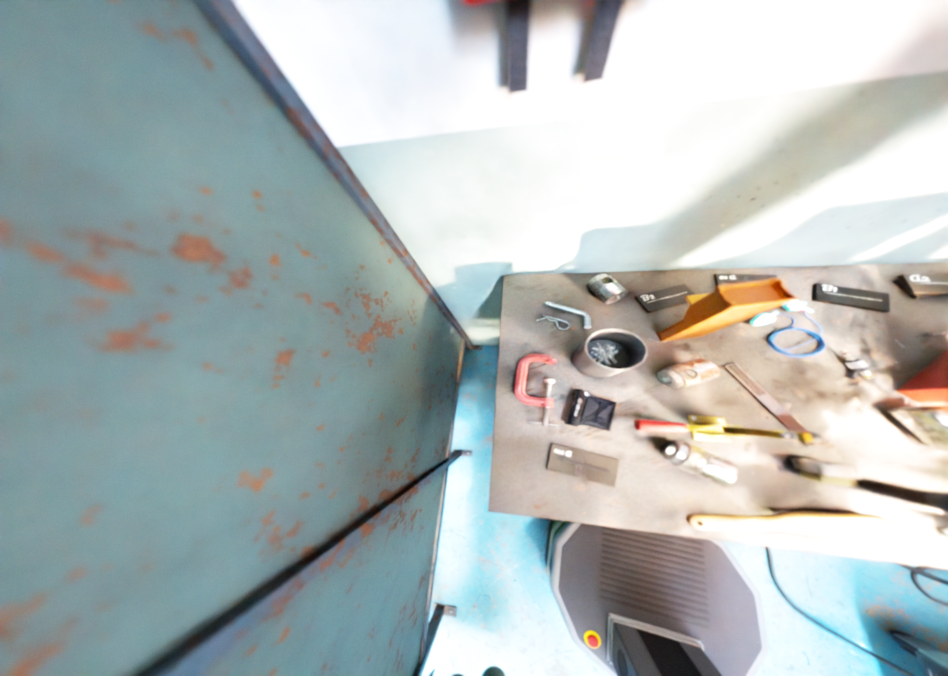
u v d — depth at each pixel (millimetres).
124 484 183
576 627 754
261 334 277
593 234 510
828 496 383
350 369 425
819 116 294
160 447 201
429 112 312
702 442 436
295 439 324
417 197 442
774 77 263
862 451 400
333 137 348
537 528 1073
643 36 240
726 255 552
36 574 150
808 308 509
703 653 674
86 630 169
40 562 152
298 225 319
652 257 574
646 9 224
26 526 147
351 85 290
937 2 212
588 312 575
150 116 191
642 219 464
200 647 219
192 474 222
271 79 266
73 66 158
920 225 443
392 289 556
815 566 911
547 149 349
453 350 1084
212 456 236
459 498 1162
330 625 396
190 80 213
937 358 438
